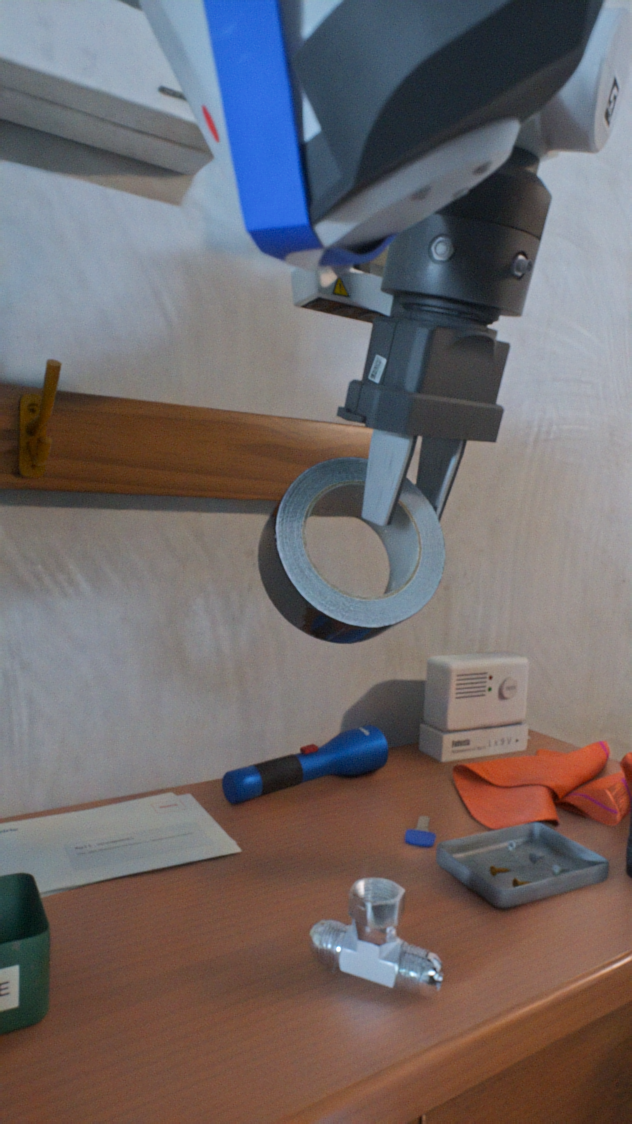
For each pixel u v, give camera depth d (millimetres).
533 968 407
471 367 448
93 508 588
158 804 594
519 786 655
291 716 710
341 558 725
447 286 411
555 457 873
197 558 641
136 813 576
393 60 162
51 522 571
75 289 563
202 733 660
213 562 650
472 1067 354
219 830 553
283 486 655
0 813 572
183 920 437
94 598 595
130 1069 322
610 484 938
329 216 199
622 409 939
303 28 182
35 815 569
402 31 159
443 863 511
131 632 615
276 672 697
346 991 380
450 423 450
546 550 881
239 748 682
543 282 836
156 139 540
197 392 626
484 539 823
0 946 333
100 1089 311
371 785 661
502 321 809
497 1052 364
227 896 466
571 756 722
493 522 828
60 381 565
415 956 377
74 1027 346
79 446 556
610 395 923
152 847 522
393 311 480
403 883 492
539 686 901
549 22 158
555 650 909
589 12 158
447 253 404
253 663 683
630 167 902
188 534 634
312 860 518
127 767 625
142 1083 315
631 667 998
